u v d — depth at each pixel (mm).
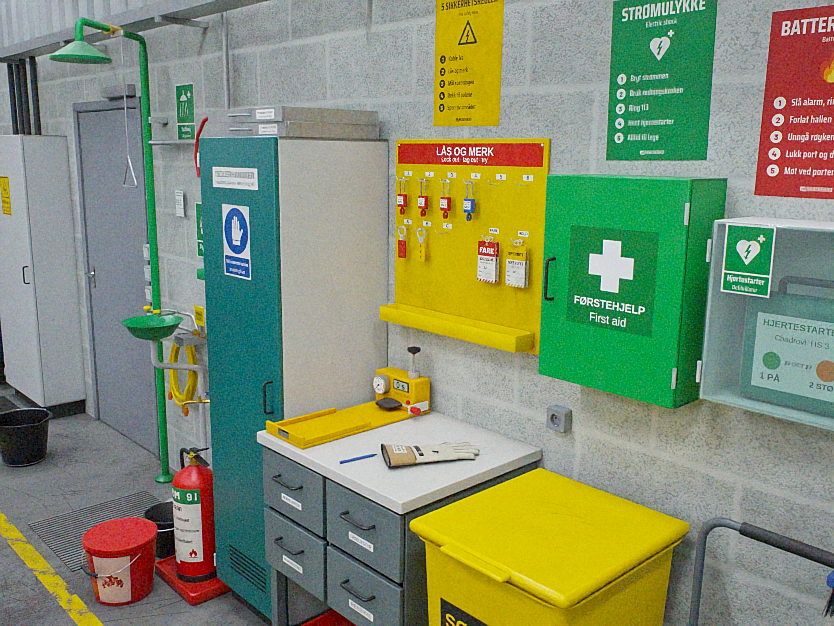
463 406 2728
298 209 2619
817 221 1780
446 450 2383
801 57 1781
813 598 1915
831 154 1760
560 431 2381
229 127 2774
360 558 2272
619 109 2138
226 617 3111
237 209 2727
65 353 5351
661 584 2015
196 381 4103
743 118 1895
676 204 1852
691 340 1940
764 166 1872
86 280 5182
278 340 2645
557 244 2120
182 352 4289
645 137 2091
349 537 2299
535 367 2469
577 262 2079
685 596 2175
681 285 1869
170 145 3975
